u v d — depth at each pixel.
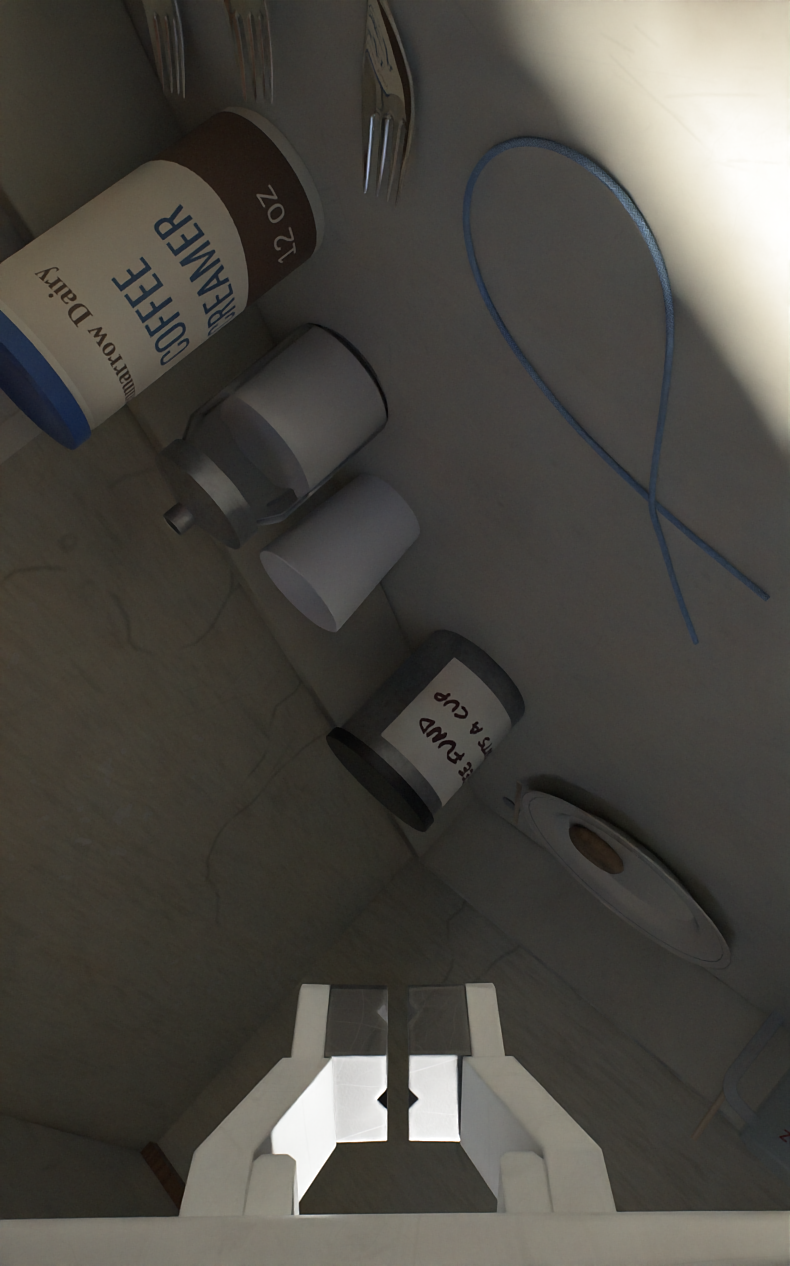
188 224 0.391
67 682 0.607
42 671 0.589
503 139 0.321
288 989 1.019
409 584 0.721
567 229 0.331
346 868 0.988
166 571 0.625
